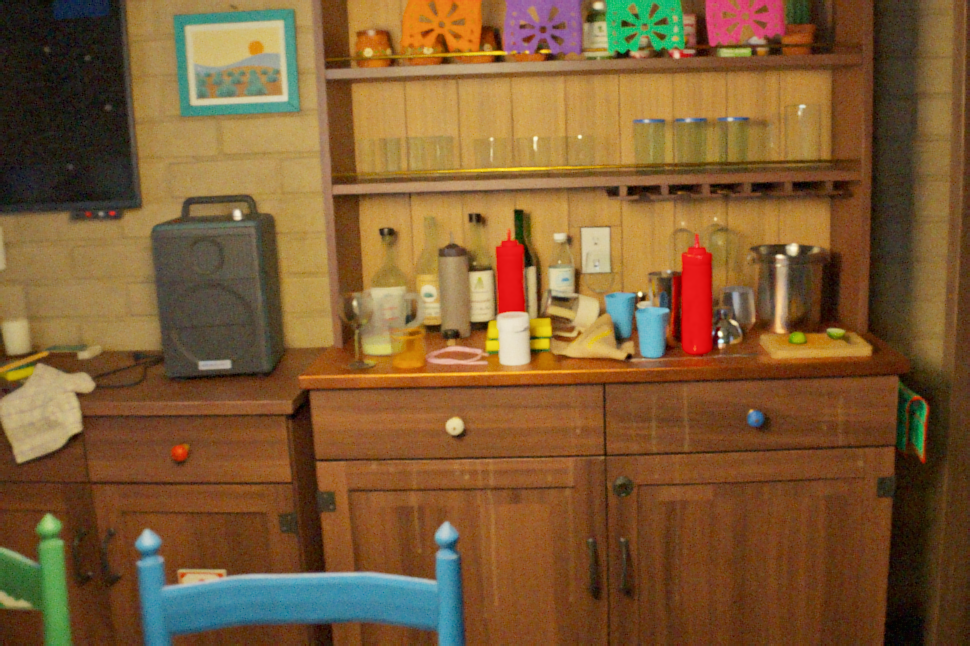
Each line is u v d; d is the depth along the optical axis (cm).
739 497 190.9
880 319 233.1
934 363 235.0
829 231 227.8
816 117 223.2
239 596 104.6
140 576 101.4
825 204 226.7
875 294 232.1
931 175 227.2
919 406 196.6
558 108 223.6
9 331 226.0
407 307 211.4
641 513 192.4
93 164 220.6
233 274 200.7
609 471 190.0
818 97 222.4
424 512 192.1
